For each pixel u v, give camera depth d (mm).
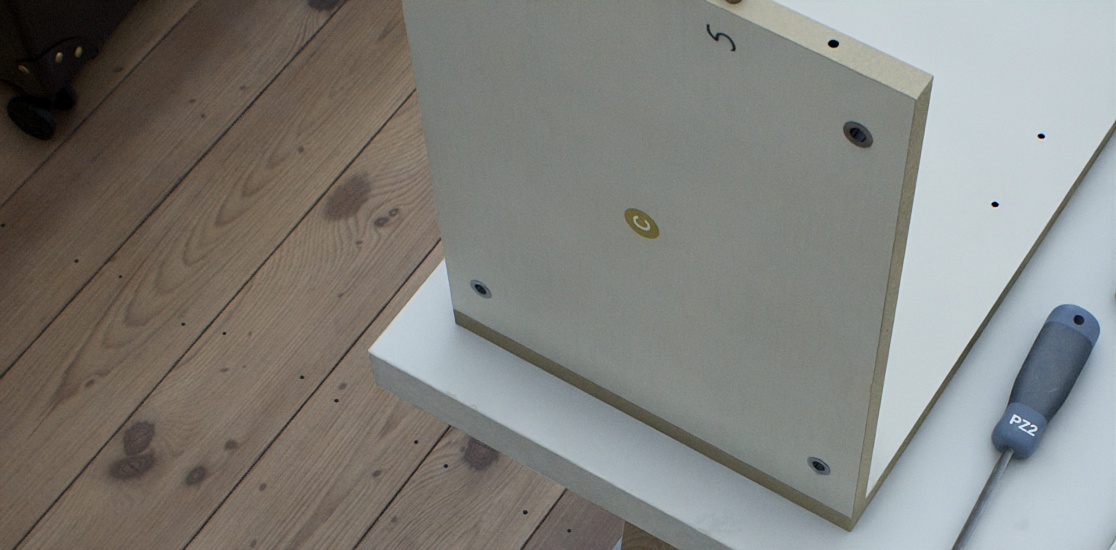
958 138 1335
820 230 992
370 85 2349
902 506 1226
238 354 2177
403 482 2107
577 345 1219
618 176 1051
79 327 2191
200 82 2348
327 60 2365
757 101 939
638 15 937
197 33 2382
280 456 2120
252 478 2107
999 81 1358
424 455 2122
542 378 1266
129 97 2337
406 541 2076
